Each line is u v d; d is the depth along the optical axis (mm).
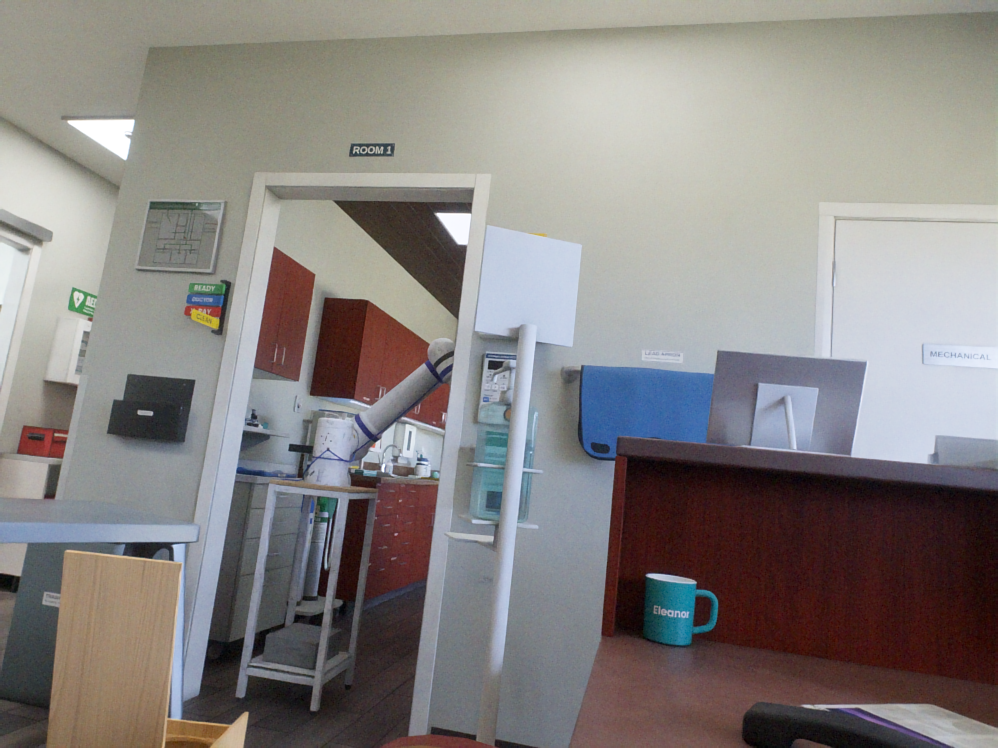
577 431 2445
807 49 2514
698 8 2540
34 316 4388
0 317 4282
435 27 2814
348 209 4927
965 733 745
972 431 2192
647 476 1170
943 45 2412
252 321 2873
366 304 4714
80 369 4642
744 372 1202
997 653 1018
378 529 4565
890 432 2243
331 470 2887
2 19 3092
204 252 2900
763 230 2431
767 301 2385
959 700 891
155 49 3174
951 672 1026
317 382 4686
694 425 2258
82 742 1071
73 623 1065
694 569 1128
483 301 1098
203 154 3010
